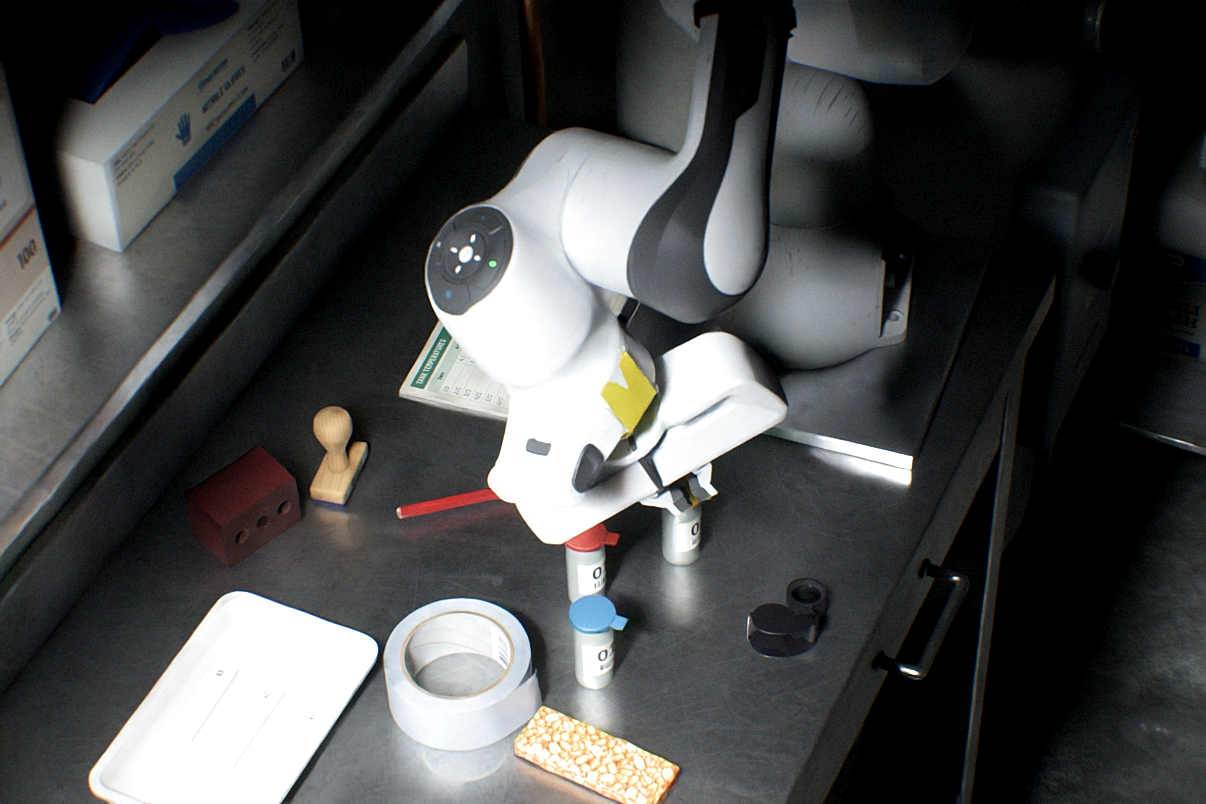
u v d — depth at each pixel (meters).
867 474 2.084
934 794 2.717
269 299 2.168
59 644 1.981
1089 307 2.727
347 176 2.246
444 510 2.069
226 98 1.660
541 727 1.892
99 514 2.004
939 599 3.022
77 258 1.600
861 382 2.139
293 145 1.673
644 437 1.729
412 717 1.885
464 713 1.866
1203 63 3.262
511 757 1.891
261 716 1.914
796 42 1.936
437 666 1.955
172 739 1.902
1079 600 3.165
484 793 1.869
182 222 1.622
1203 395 3.040
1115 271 2.688
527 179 1.627
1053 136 2.543
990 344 2.188
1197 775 2.971
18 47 1.640
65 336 1.550
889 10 1.890
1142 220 3.043
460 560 2.031
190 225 1.619
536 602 1.997
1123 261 3.115
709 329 2.191
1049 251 2.565
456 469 2.102
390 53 1.740
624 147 1.627
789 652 1.949
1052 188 2.518
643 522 2.054
